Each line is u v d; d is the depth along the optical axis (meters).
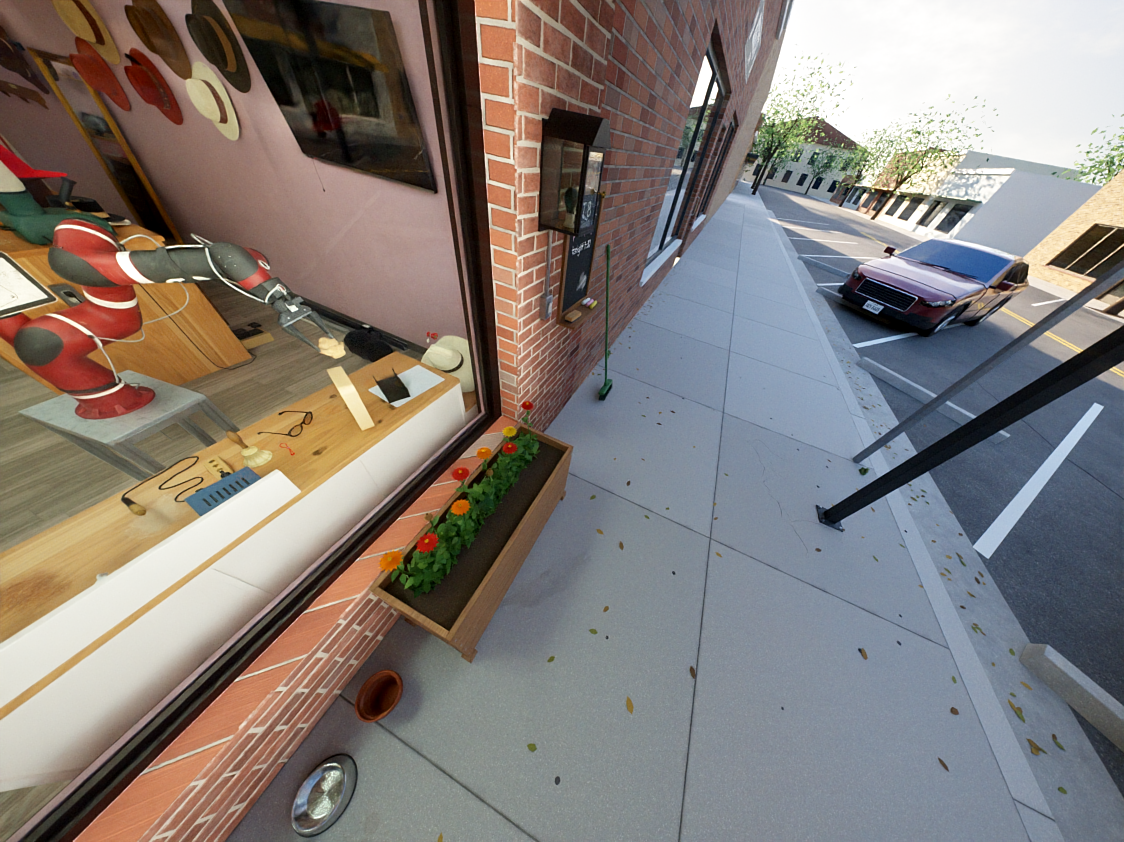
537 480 1.496
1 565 0.779
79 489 1.593
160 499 0.951
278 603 0.985
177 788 0.747
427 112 1.559
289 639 0.975
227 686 0.876
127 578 0.719
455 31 0.758
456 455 1.548
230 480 0.948
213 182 2.577
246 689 0.883
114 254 0.868
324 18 1.350
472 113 0.873
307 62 1.522
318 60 1.493
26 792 0.950
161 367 2.075
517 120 0.879
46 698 0.682
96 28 2.034
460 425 1.817
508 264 1.185
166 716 0.780
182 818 0.771
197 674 0.841
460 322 2.425
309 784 1.027
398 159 1.702
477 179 0.982
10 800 0.937
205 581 0.874
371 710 1.146
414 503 1.368
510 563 1.323
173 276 0.929
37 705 0.674
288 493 0.997
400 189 1.899
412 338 2.816
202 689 0.836
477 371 1.535
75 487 1.597
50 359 1.003
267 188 2.362
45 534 0.840
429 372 1.601
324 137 1.802
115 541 0.854
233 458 1.086
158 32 1.828
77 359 1.055
